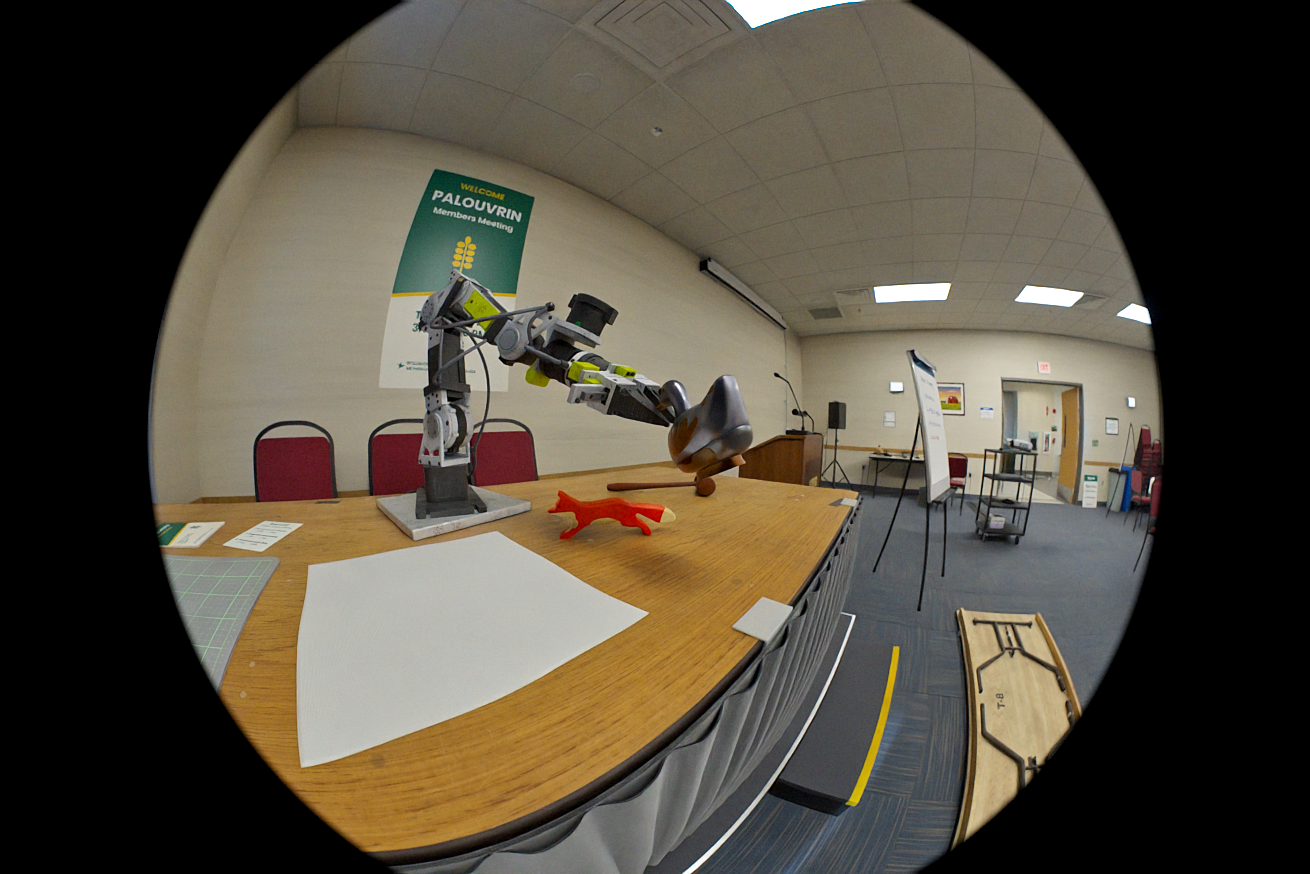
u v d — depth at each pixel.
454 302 0.431
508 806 0.054
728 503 0.642
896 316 3.890
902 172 1.150
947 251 1.811
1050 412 3.941
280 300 0.598
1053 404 3.820
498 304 0.475
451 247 1.324
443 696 0.111
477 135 1.099
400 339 1.209
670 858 0.195
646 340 2.587
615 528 0.478
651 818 0.091
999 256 1.389
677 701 0.142
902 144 0.894
